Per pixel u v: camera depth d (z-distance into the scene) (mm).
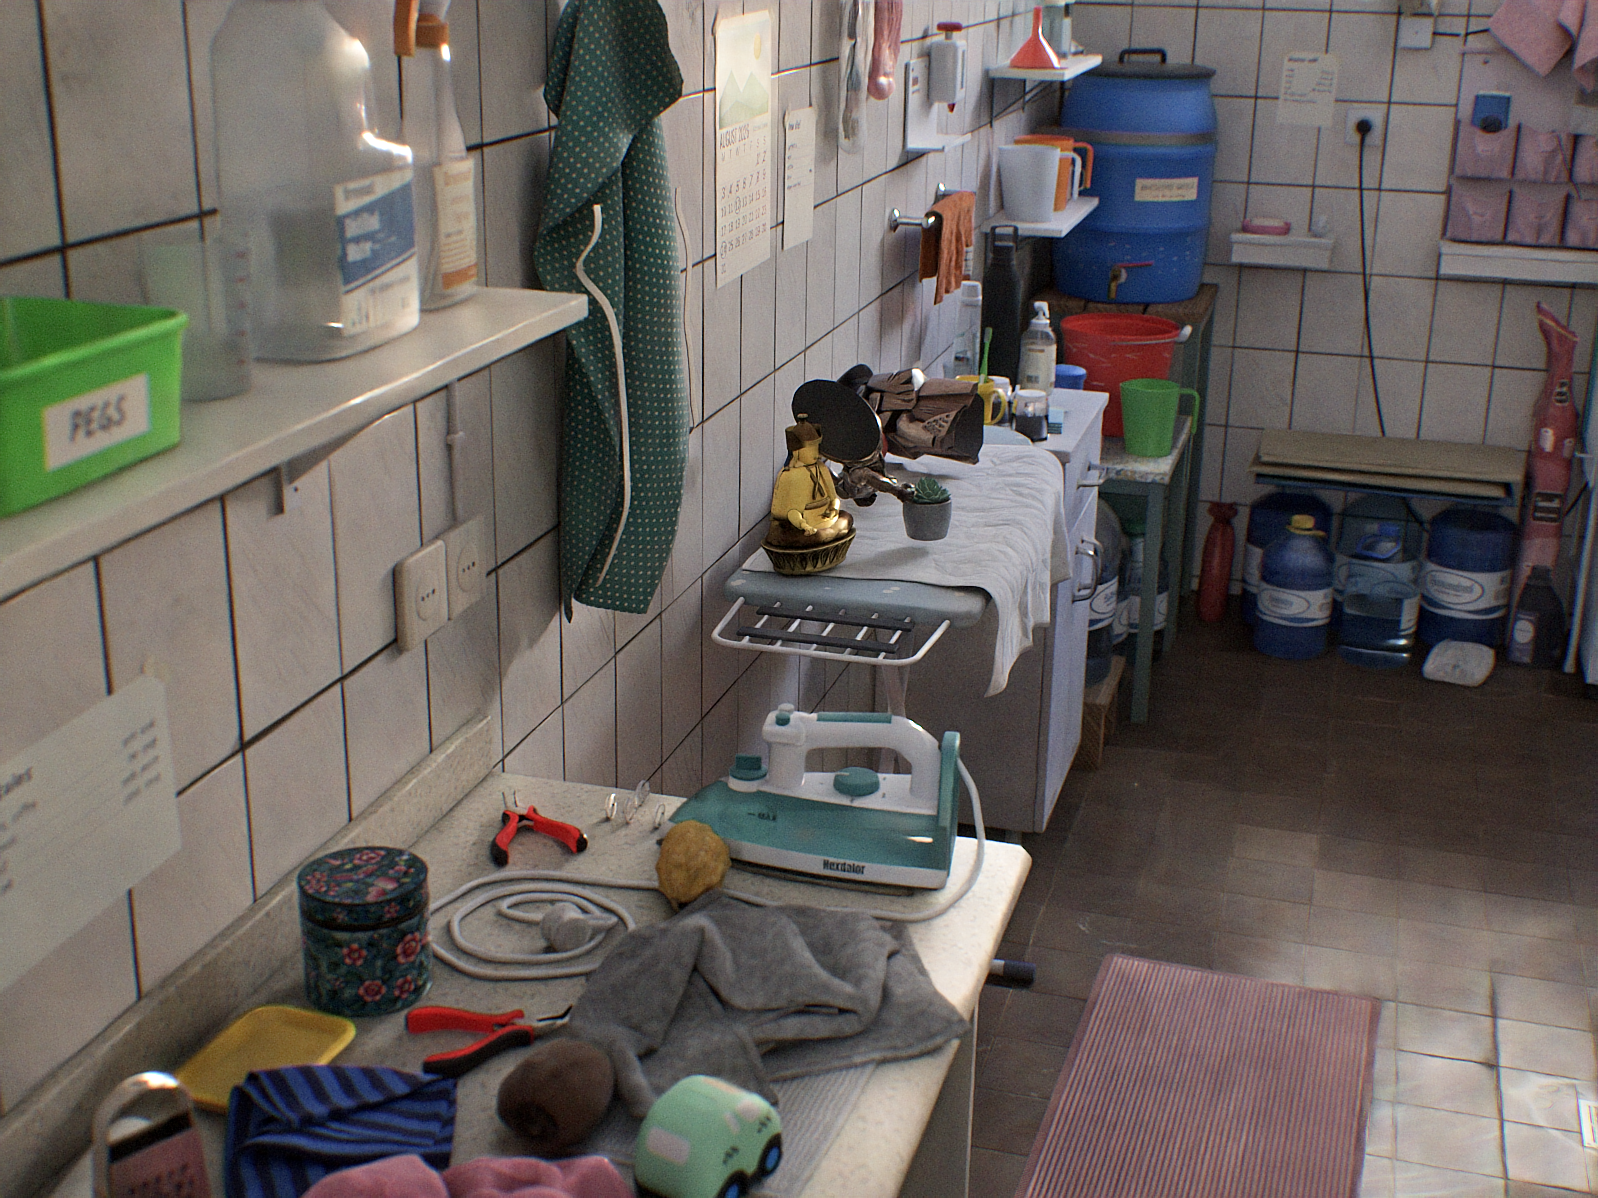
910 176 3519
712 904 1697
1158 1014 3243
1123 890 3661
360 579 1707
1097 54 4930
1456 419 4960
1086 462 3698
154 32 1342
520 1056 1492
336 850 1679
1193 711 4487
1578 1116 2997
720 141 2495
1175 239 4658
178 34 1369
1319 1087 3049
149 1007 1435
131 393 1079
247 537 1525
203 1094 1406
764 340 2775
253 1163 1340
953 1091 1921
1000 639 2567
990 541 2727
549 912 1637
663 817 1873
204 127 1411
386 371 1326
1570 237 4702
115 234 1327
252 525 1531
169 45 1360
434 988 1583
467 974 1604
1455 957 3448
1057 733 3714
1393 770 4198
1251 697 4575
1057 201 4353
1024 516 2841
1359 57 4764
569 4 1959
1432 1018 3256
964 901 1738
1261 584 4806
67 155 1268
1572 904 3645
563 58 1954
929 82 3531
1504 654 4873
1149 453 4316
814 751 3297
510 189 1915
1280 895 3654
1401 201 4839
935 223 3504
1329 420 5048
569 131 1920
